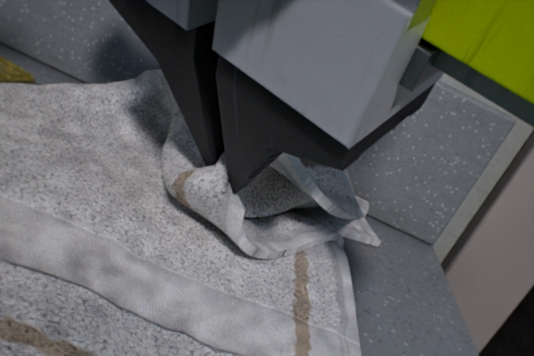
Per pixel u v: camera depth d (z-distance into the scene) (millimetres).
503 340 2258
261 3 85
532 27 68
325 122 89
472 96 308
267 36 88
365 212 257
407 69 84
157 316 145
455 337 231
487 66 75
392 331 211
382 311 223
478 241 327
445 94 290
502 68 74
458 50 77
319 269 200
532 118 79
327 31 79
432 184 310
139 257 159
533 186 309
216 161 152
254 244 173
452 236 343
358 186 316
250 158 125
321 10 78
